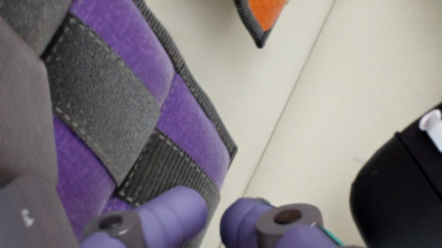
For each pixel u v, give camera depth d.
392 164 0.383
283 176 0.541
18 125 0.058
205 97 0.416
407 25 0.575
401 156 0.383
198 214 0.155
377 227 0.372
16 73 0.060
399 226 0.365
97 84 0.325
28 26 0.284
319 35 0.598
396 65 0.559
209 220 0.415
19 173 0.058
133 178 0.371
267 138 0.562
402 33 0.572
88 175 0.330
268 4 0.436
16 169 0.058
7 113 0.056
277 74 0.559
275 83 0.558
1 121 0.055
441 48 0.554
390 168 0.383
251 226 0.155
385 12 0.588
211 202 0.411
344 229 0.504
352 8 0.601
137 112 0.346
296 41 0.574
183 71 0.397
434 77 0.543
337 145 0.540
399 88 0.548
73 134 0.320
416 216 0.363
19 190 0.059
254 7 0.432
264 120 0.554
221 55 0.495
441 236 0.355
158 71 0.359
